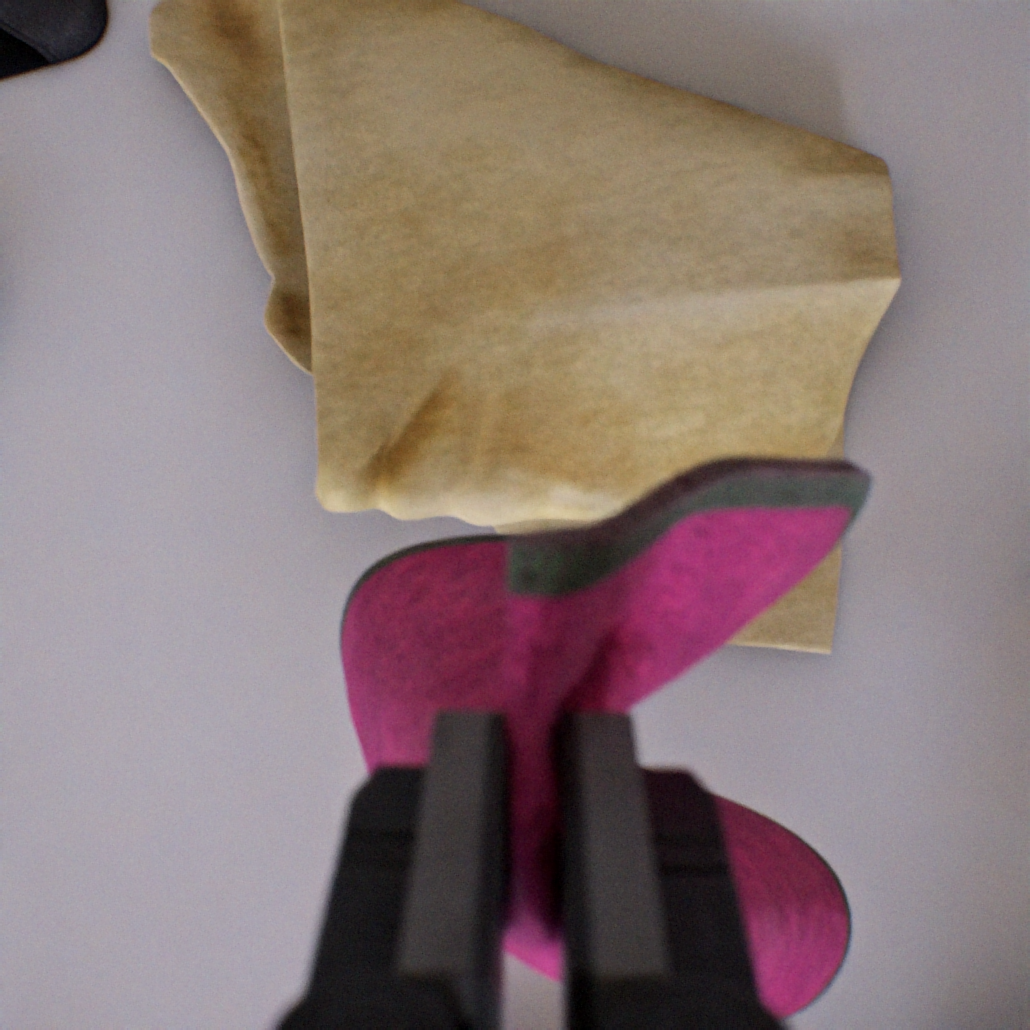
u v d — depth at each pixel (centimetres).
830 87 38.8
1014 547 36.4
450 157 36.3
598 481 34.7
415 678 17.9
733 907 9.8
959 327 37.5
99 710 37.5
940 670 36.1
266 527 38.0
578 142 36.3
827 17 39.1
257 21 40.1
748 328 35.2
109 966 36.5
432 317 35.0
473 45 37.5
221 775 37.0
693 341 35.1
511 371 34.7
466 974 8.6
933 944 35.1
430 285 35.2
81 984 36.4
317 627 37.5
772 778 36.0
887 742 35.9
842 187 36.1
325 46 37.7
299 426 38.4
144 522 38.3
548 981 35.6
